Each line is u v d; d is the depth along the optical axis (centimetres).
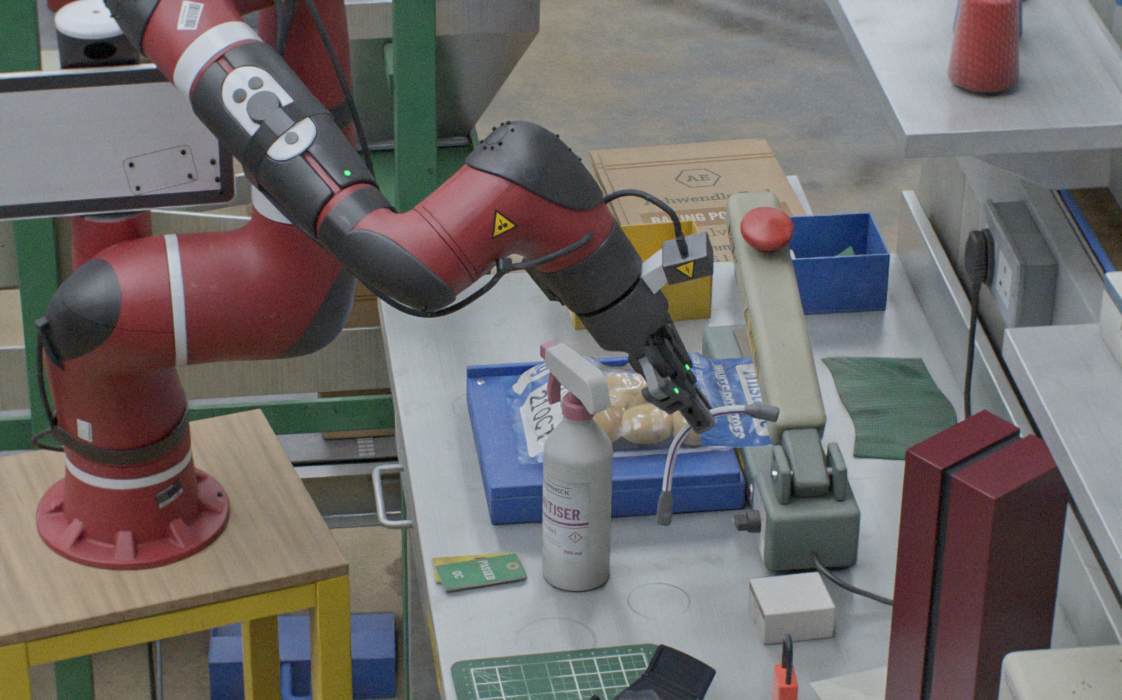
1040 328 261.0
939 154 294.1
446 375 360.3
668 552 329.2
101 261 307.6
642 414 337.0
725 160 437.8
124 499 324.4
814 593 316.1
